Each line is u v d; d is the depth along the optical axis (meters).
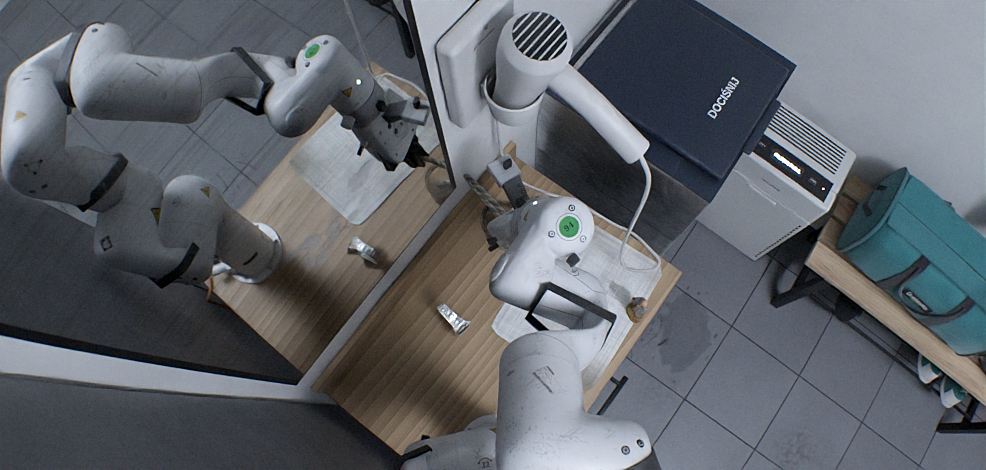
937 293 1.304
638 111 1.052
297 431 0.830
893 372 1.876
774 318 1.940
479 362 1.090
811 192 1.470
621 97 1.060
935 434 1.808
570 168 1.315
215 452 0.546
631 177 1.154
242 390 0.775
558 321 0.732
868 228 1.356
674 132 1.040
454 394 1.074
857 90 1.378
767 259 1.997
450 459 0.748
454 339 1.102
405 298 1.124
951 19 1.021
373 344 1.101
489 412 1.065
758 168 1.520
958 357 1.456
